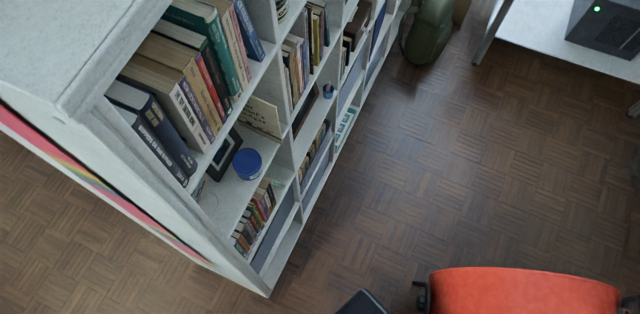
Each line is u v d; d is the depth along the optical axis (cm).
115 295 210.7
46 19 45.3
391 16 222.3
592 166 232.7
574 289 137.9
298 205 185.9
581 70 254.9
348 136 240.7
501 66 256.5
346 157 236.1
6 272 215.2
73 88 42.3
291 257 216.6
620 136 239.0
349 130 237.8
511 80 253.0
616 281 210.6
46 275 214.5
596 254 215.5
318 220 223.4
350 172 232.9
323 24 116.6
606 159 234.1
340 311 143.9
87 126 46.5
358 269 214.0
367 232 220.8
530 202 225.7
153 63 63.3
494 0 274.7
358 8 166.9
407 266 214.3
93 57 43.5
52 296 210.8
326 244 218.8
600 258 214.8
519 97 248.7
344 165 234.4
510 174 231.5
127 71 62.5
